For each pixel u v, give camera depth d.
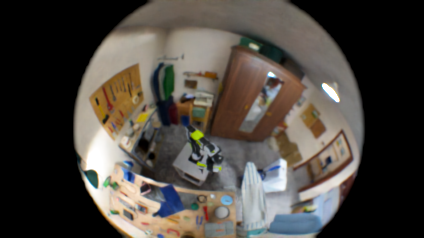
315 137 1.448
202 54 1.329
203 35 1.025
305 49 0.328
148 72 1.035
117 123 0.603
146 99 1.251
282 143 2.471
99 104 0.264
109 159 0.459
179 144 1.932
